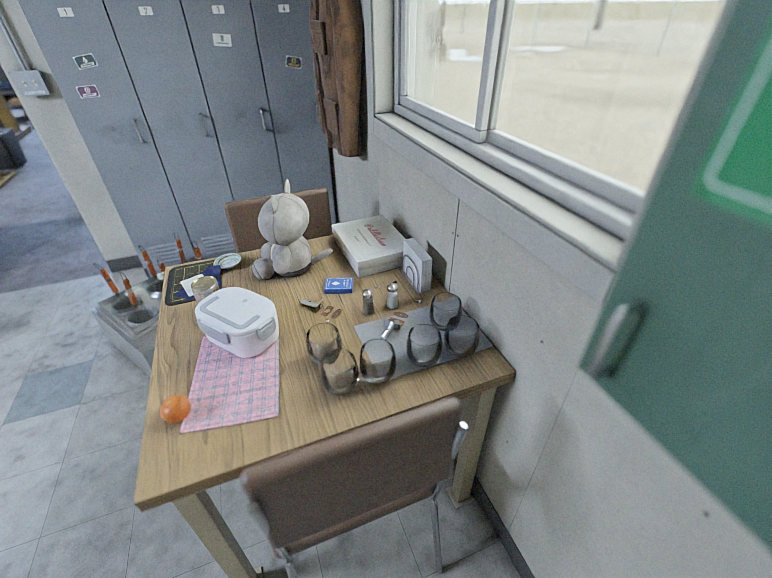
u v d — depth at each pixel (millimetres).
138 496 757
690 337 397
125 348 1943
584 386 785
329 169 2410
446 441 779
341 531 949
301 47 1993
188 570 1280
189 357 1054
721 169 337
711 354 381
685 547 647
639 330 451
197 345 1091
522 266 885
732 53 312
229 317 1015
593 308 716
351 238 1433
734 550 569
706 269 367
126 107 1868
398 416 715
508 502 1224
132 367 2001
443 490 1480
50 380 1938
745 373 356
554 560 1044
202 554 1317
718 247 354
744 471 377
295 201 1247
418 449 755
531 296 879
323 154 2344
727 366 370
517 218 843
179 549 1330
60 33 1645
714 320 371
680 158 367
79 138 2230
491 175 976
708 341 381
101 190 2415
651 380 451
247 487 623
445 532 1363
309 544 926
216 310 1039
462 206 1074
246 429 874
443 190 1156
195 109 1975
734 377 366
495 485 1285
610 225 725
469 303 1165
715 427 394
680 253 387
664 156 530
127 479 1529
